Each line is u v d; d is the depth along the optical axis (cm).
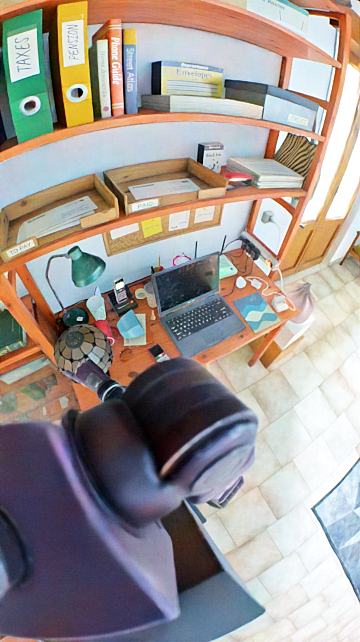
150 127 60.9
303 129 53.1
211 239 123.3
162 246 111.7
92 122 32.6
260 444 143.7
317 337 191.0
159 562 10.7
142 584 6.9
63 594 5.8
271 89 38.2
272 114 46.6
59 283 98.5
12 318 79.0
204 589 11.0
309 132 51.0
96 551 7.8
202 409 14.2
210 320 105.0
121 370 93.5
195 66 36.6
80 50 17.5
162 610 5.8
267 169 72.5
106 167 67.4
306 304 122.6
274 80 51.8
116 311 105.8
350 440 139.1
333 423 148.3
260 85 38.8
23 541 7.3
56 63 20.3
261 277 123.9
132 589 6.6
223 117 41.3
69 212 57.8
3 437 10.7
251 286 119.8
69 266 94.3
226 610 9.3
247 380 169.7
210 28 26.1
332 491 118.3
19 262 49.8
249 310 110.8
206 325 103.6
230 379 170.1
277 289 119.5
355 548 84.2
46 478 9.8
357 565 72.5
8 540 6.5
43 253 52.0
